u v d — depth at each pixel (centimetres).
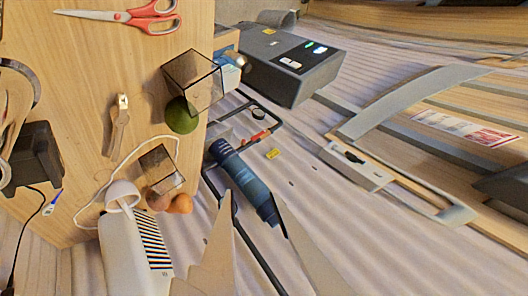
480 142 57.1
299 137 72.0
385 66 92.5
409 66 89.1
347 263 41.0
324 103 81.0
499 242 43.1
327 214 47.8
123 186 39.6
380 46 109.7
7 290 27.0
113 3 25.9
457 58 90.2
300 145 68.1
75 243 52.9
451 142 57.2
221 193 62.3
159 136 39.3
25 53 25.0
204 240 49.9
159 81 33.7
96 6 25.4
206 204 60.3
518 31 94.2
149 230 43.4
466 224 44.9
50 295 41.5
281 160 65.5
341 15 150.0
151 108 35.8
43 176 30.9
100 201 44.7
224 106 103.3
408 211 46.5
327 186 52.8
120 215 42.8
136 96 33.5
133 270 31.7
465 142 57.2
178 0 28.6
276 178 59.9
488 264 41.3
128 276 31.2
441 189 48.4
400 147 57.0
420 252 41.7
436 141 55.5
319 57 85.4
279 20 138.1
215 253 8.1
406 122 63.6
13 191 27.9
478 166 50.5
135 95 33.3
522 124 59.5
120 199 40.2
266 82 97.0
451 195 47.5
